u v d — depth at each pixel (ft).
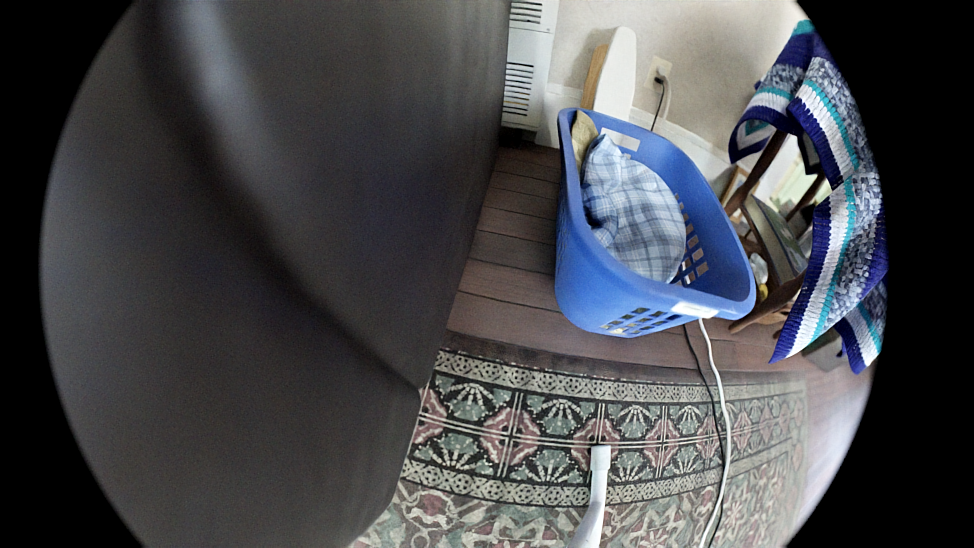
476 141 0.959
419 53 0.323
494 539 0.771
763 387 0.966
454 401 1.220
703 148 1.853
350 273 0.326
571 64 1.827
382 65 0.251
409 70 0.317
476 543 0.760
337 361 0.333
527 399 1.219
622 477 0.902
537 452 1.051
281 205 0.189
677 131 1.881
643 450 0.973
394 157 0.366
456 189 0.811
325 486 0.260
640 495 0.809
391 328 0.516
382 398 0.501
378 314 0.442
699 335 1.361
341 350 0.356
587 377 1.267
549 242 1.843
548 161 2.477
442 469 1.011
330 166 0.233
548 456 1.033
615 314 1.066
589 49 1.628
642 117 1.960
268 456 0.168
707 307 0.644
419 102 0.387
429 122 0.454
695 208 1.204
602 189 1.391
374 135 0.295
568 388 1.240
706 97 1.414
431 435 1.114
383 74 0.261
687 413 1.044
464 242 1.248
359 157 0.279
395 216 0.424
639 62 1.521
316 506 0.226
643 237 1.260
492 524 0.827
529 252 1.789
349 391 0.360
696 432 0.953
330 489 0.271
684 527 0.567
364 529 0.439
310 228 0.233
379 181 0.344
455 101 0.571
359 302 0.371
